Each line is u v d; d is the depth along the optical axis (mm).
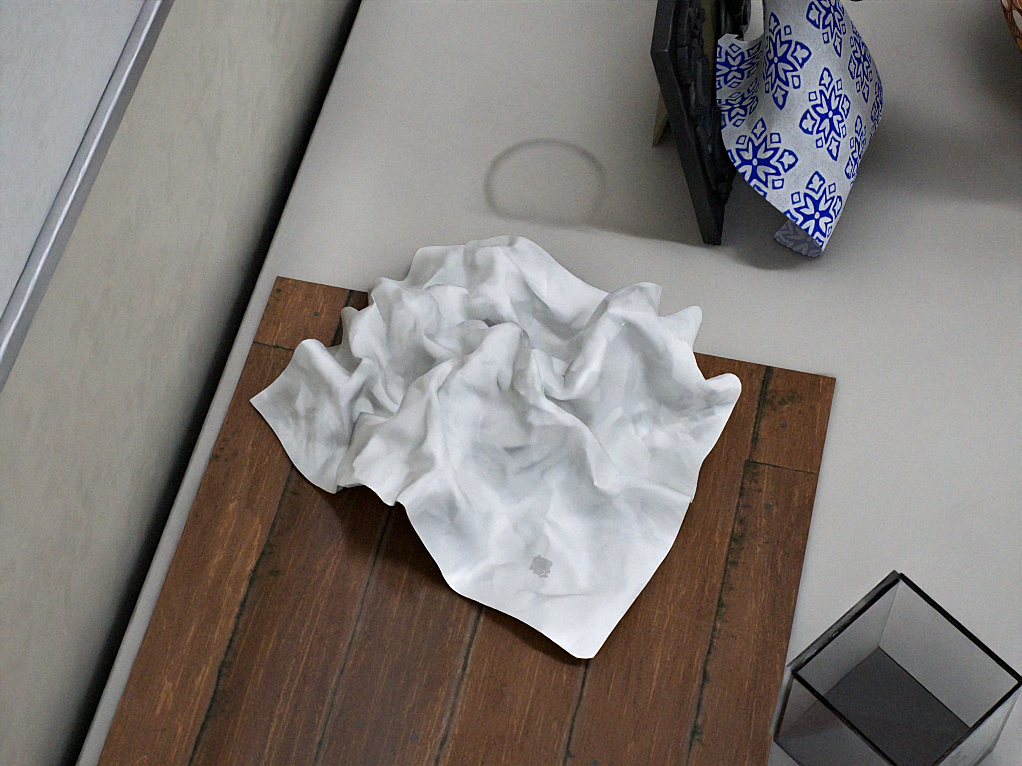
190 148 1083
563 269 1171
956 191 1243
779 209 1171
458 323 1156
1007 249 1218
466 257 1166
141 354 1066
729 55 1248
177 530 1118
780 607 1086
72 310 956
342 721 1052
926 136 1266
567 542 1097
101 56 890
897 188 1244
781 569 1099
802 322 1190
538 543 1095
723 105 1204
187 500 1128
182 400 1151
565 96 1287
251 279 1244
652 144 1262
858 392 1164
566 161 1258
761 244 1222
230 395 1166
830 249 1219
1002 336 1184
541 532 1096
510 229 1229
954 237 1224
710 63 1243
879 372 1171
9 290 838
